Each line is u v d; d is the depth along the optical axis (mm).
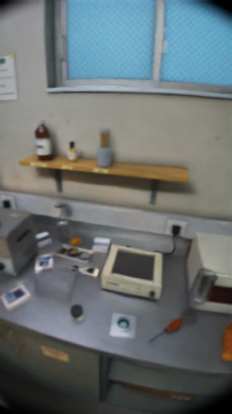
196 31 695
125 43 754
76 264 877
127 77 813
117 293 747
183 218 885
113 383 1033
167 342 581
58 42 792
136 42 743
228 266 619
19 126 925
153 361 530
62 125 874
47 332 601
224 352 526
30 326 615
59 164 821
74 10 730
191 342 578
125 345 574
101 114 814
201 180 835
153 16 683
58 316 654
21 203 1076
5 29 731
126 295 740
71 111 837
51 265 836
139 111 774
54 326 621
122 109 785
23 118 901
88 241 1023
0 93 866
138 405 924
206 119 727
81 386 832
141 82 803
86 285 777
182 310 682
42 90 823
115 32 742
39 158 863
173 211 931
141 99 752
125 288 725
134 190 931
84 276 817
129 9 689
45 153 850
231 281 584
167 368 528
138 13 689
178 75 789
